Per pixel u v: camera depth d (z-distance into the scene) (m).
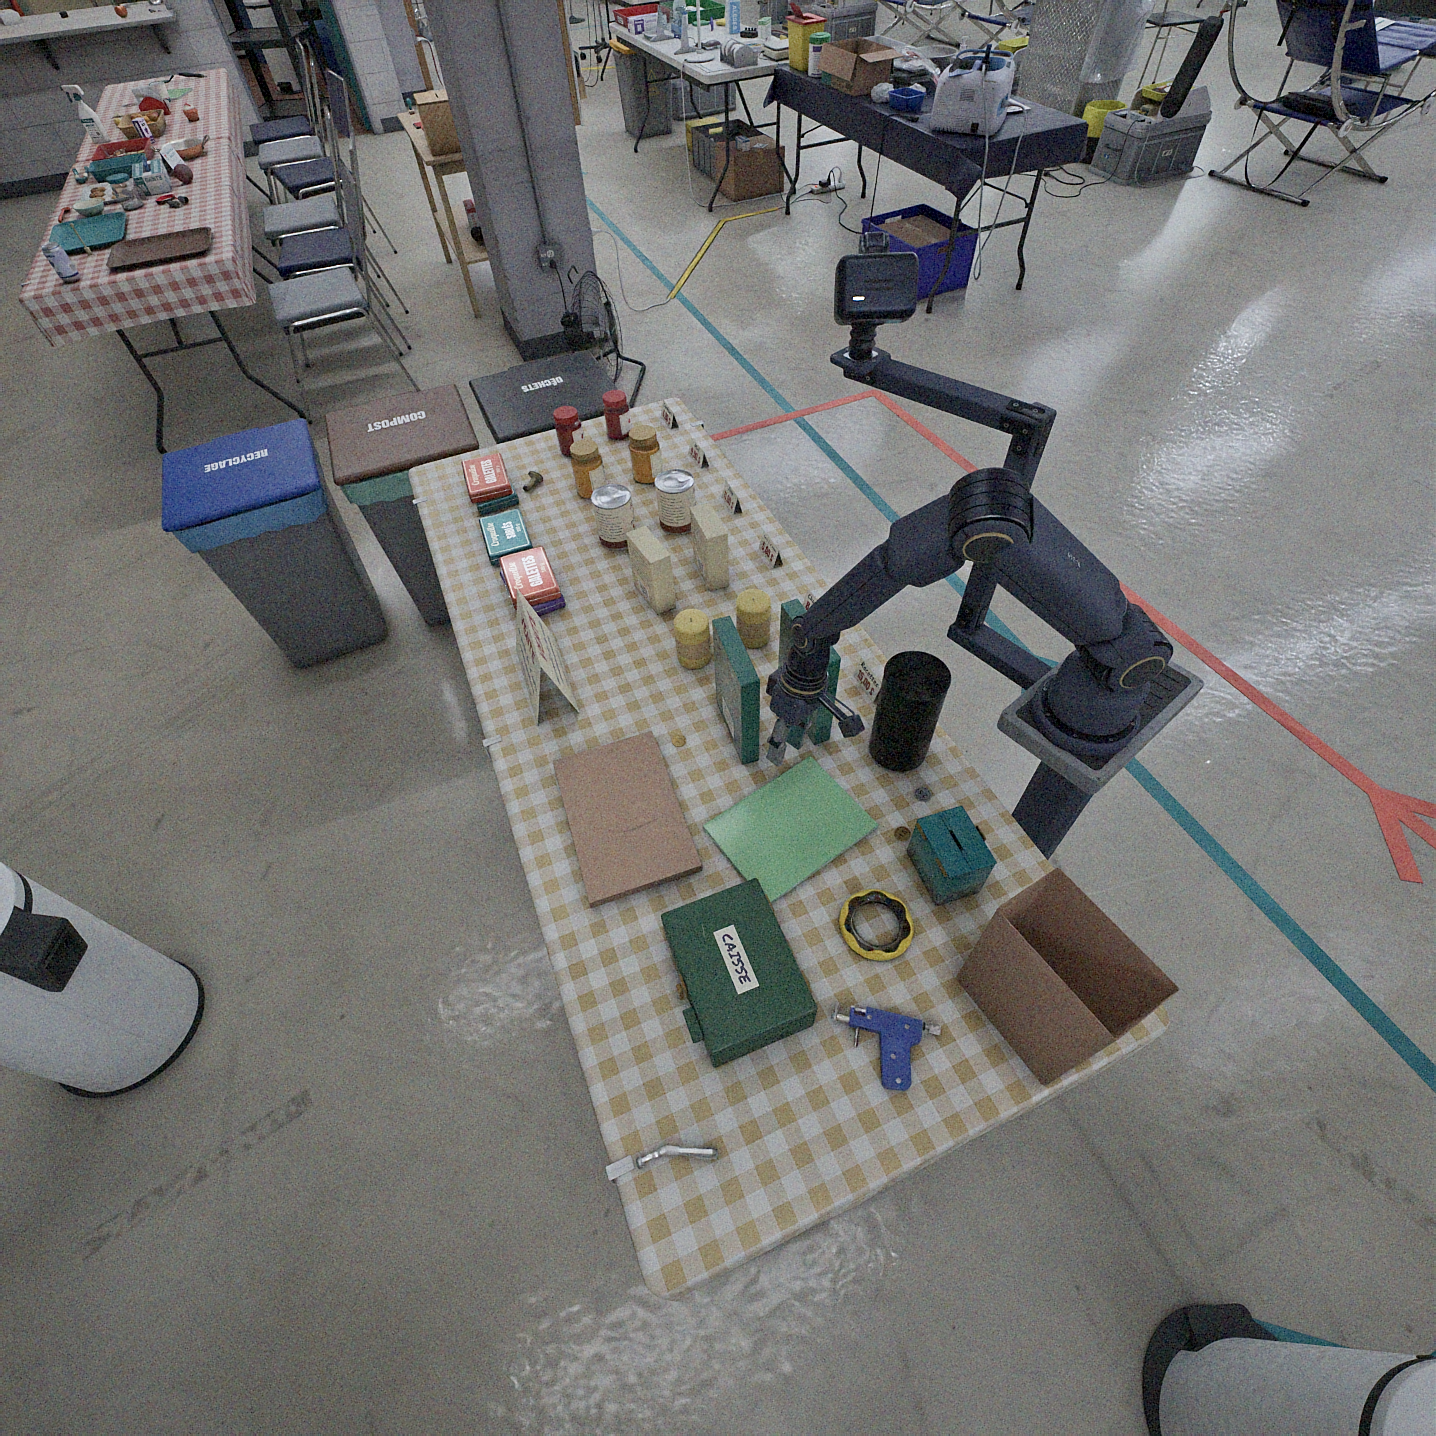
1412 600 2.442
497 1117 1.627
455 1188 1.548
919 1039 0.977
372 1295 1.444
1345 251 4.076
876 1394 1.321
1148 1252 1.426
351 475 2.056
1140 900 1.858
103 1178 1.592
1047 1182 1.503
